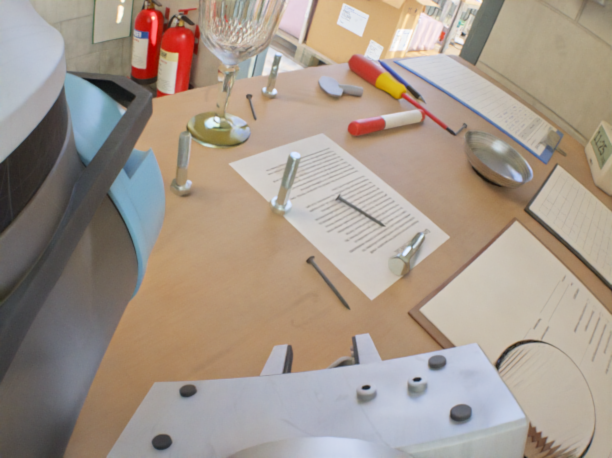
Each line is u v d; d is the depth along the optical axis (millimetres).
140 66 1834
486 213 435
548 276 382
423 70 700
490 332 312
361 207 385
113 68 2026
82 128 69
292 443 86
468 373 115
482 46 876
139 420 116
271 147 417
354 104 530
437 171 467
